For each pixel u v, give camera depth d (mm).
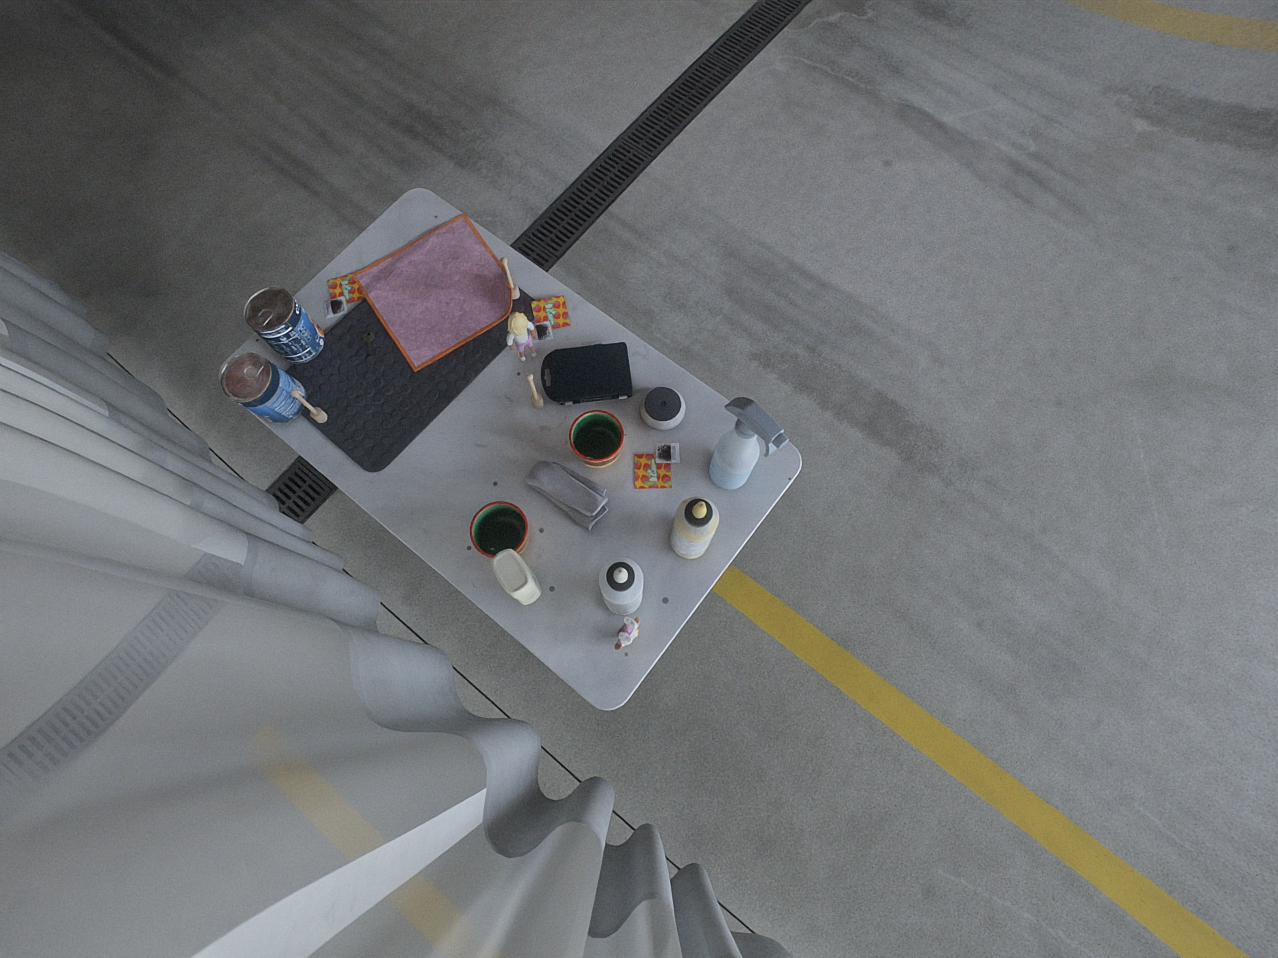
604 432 1167
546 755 1707
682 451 1171
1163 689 1728
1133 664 1748
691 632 1795
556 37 2478
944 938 1563
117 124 2385
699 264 2157
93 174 2317
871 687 1744
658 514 1136
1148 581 1815
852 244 2170
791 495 1910
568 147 2314
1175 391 1989
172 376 2066
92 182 2307
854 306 2098
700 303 2113
